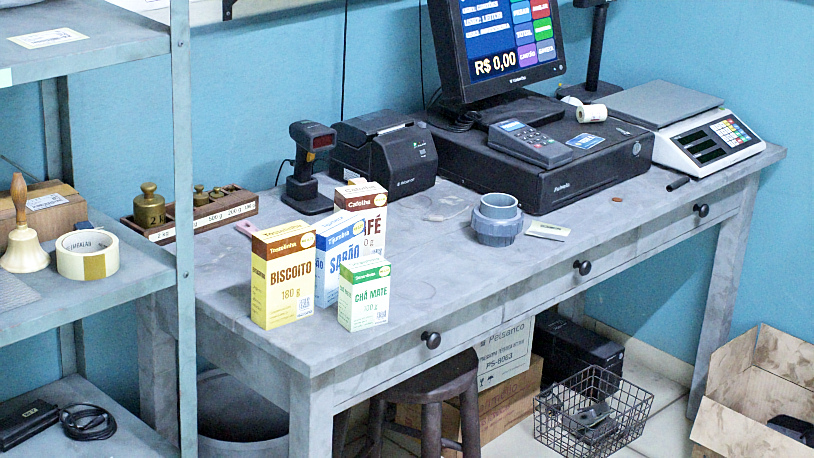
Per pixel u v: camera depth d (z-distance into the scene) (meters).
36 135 2.217
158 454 2.222
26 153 2.214
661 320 3.486
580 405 3.361
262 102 2.589
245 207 2.440
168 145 2.445
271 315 2.048
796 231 3.105
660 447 3.201
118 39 1.819
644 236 2.723
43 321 1.865
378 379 2.185
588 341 3.384
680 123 2.875
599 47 3.166
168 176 2.472
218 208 2.389
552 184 2.521
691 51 3.179
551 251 2.396
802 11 2.934
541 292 2.487
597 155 2.613
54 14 1.919
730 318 3.196
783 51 2.997
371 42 2.767
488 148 2.606
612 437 3.116
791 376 3.154
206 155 2.526
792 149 3.051
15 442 2.212
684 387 3.477
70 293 1.928
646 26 3.256
